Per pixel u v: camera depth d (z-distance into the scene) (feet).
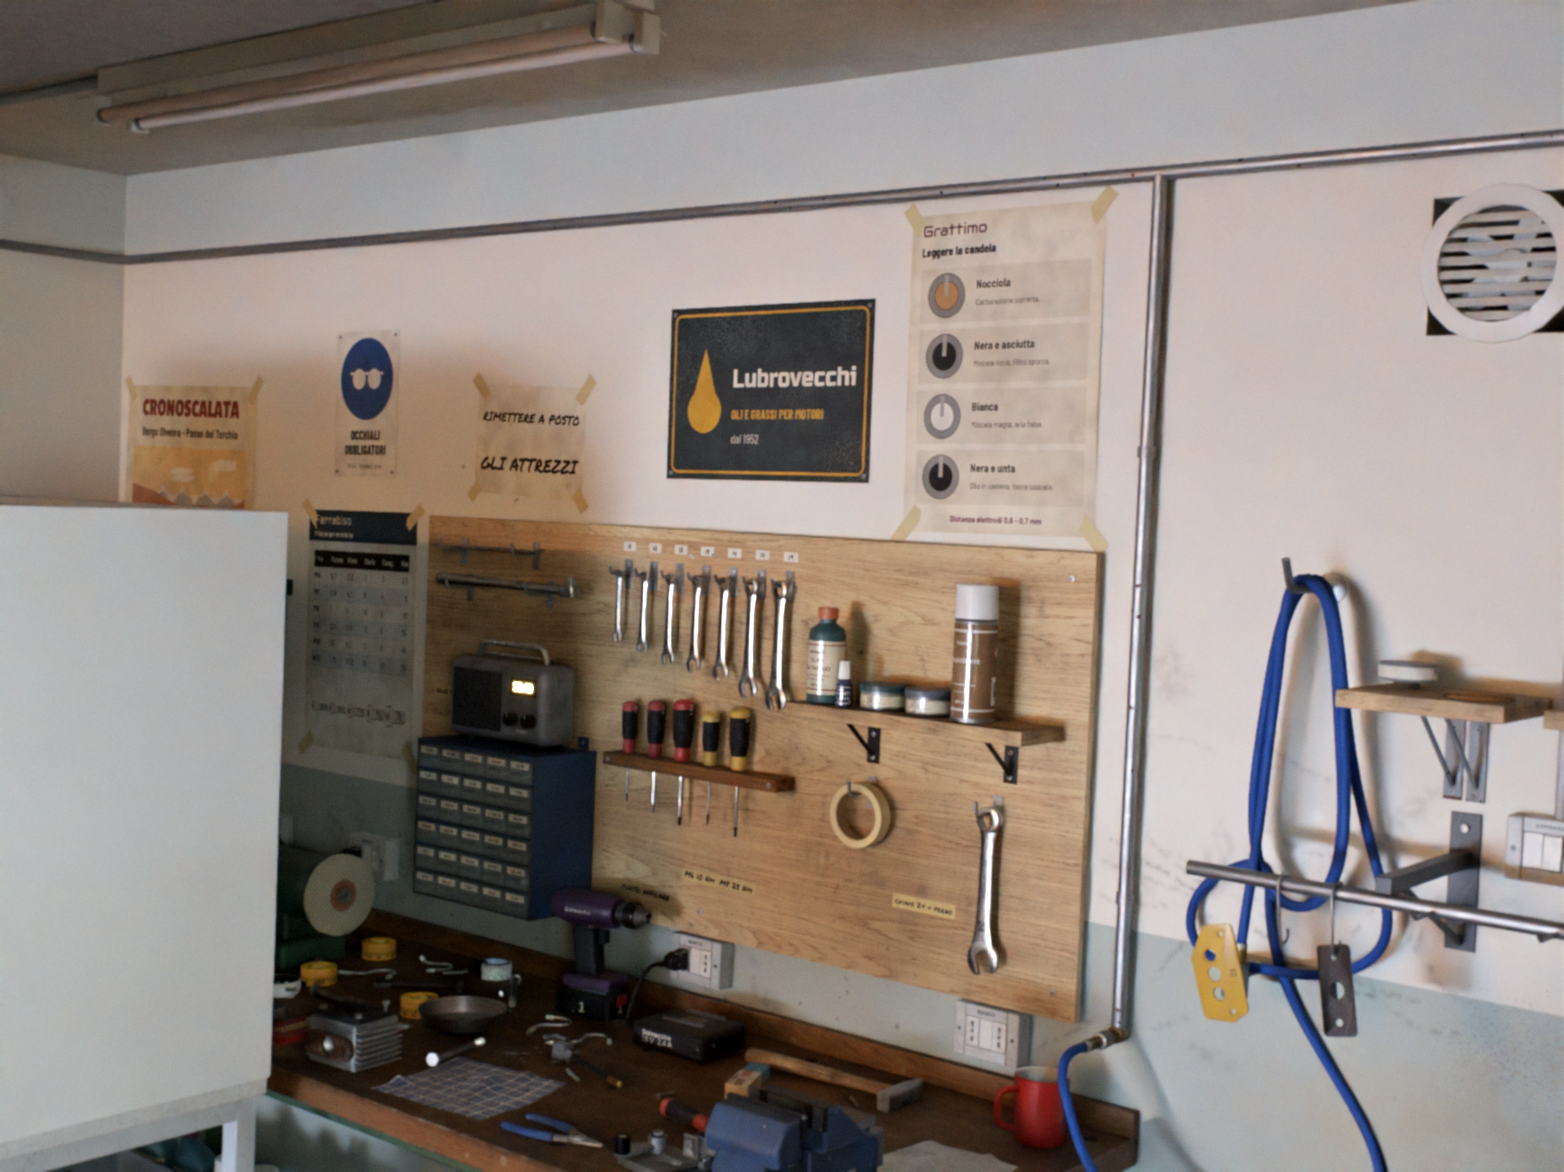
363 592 12.836
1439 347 8.202
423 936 12.386
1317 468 8.554
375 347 12.745
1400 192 8.306
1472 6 8.106
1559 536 7.892
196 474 14.061
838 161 10.263
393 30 9.127
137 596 8.651
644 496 11.194
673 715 10.751
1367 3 8.320
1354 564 8.448
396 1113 9.095
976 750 9.612
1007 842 9.498
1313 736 8.575
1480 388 8.092
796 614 10.348
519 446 11.858
